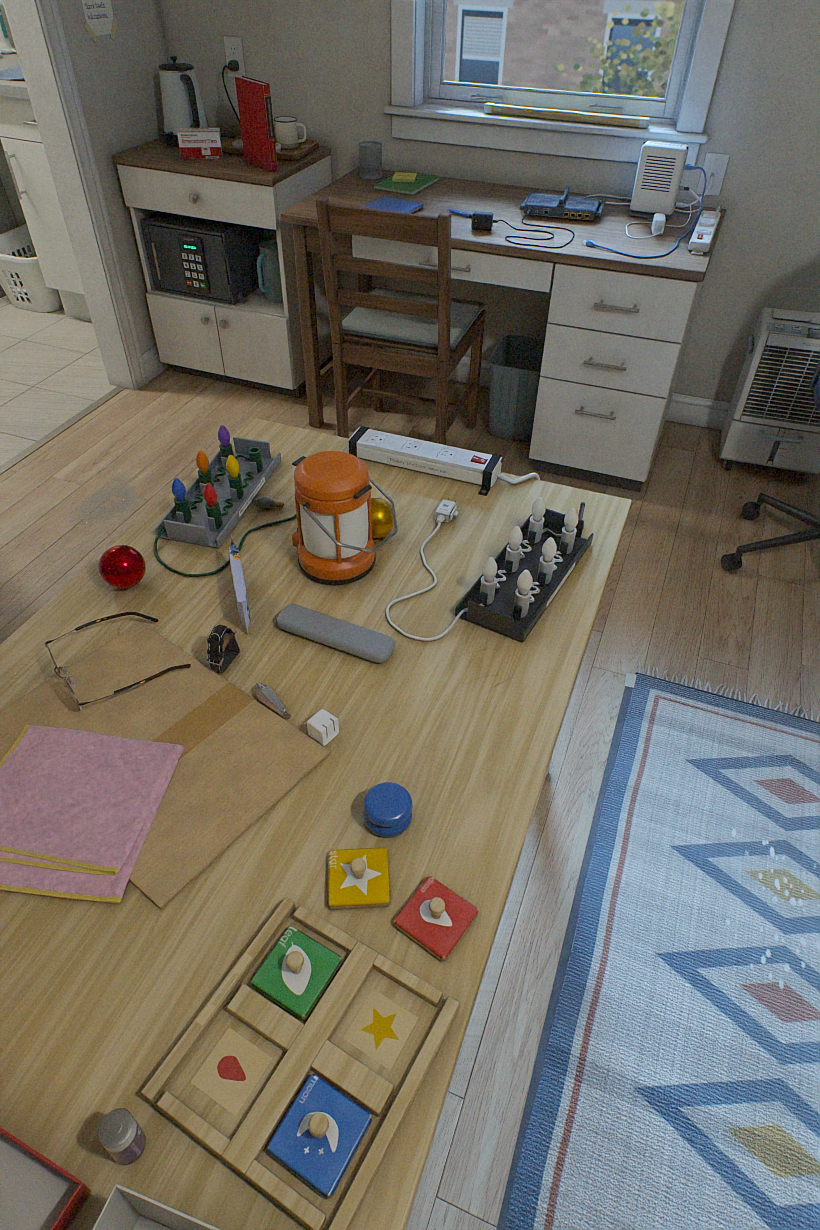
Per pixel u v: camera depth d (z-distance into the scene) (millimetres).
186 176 2683
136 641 1080
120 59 2715
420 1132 666
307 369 2836
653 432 2476
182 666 1028
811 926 1568
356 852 841
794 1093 1355
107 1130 624
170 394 3165
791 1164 1282
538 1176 1263
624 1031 1418
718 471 2796
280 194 2644
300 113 2860
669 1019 1436
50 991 746
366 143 2750
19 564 2365
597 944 1532
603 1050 1395
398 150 2814
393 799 861
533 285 2326
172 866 834
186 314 3036
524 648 1087
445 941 772
